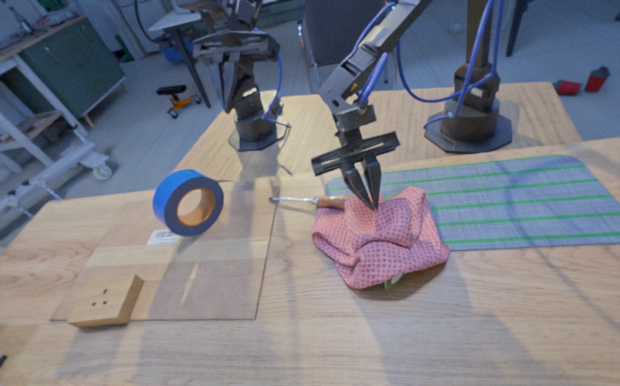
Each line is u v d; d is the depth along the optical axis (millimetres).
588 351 346
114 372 453
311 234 532
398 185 590
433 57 2478
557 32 2315
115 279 540
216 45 476
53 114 2703
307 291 477
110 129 2914
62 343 509
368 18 1604
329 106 482
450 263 457
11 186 2532
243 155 923
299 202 620
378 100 974
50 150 2879
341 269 484
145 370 445
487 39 587
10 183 2575
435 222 511
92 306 509
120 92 3635
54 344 511
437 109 868
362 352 398
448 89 928
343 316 436
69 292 582
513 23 2063
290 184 666
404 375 369
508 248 453
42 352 506
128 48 4366
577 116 1629
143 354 463
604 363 336
